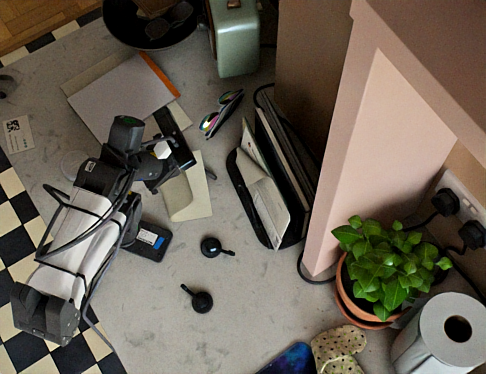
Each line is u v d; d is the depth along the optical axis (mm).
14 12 2838
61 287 1170
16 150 1582
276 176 1464
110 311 1431
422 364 1197
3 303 2368
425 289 1114
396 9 673
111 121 1586
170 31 1655
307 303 1426
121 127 1267
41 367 2281
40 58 1679
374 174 1083
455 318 1167
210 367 1382
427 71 646
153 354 1395
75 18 2819
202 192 1528
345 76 808
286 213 1338
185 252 1476
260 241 1473
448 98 638
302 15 1237
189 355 1392
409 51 655
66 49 1687
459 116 638
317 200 1145
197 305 1421
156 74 1632
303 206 1330
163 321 1420
